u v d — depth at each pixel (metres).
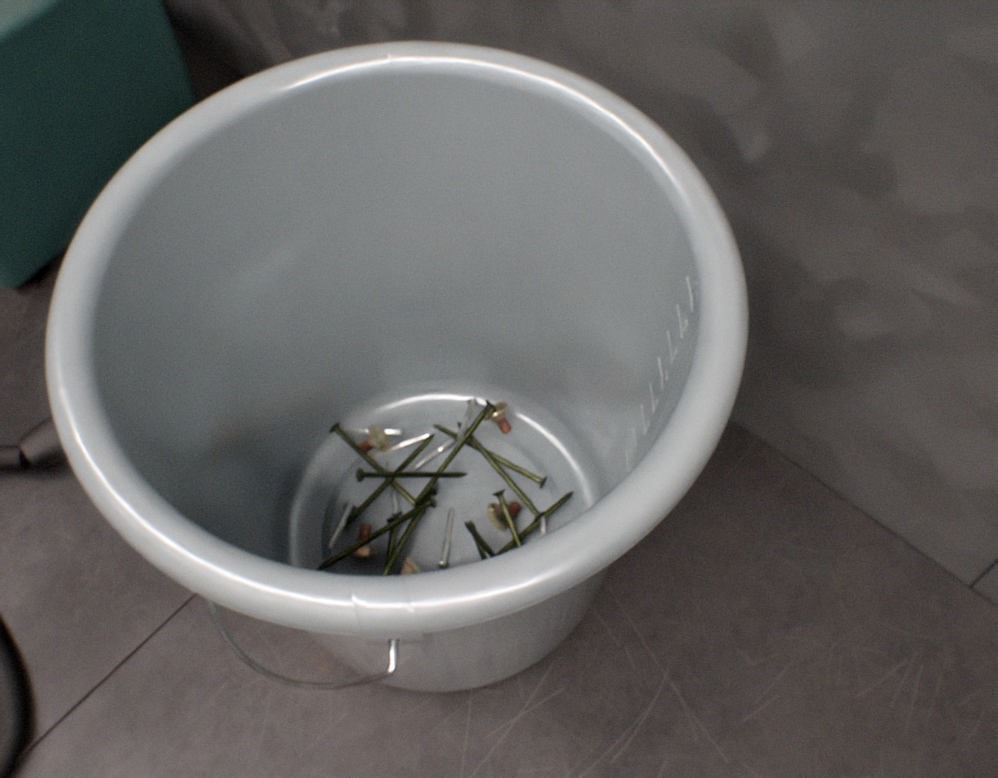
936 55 0.408
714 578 0.651
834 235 0.516
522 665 0.598
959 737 0.601
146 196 0.473
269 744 0.610
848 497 0.672
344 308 0.630
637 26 0.512
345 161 0.545
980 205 0.442
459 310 0.651
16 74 0.663
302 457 0.686
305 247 0.577
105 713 0.621
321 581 0.375
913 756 0.596
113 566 0.667
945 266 0.479
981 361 0.505
